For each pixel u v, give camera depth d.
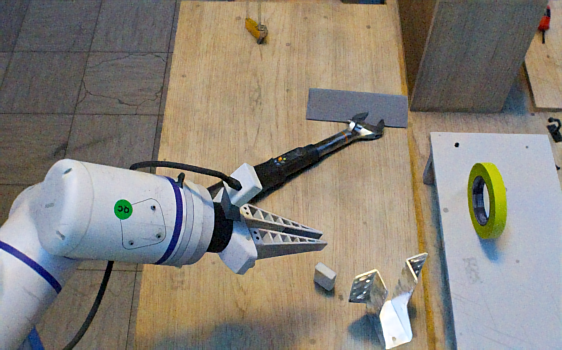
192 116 1.182
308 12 1.328
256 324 0.975
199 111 1.188
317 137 1.160
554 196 1.140
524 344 0.996
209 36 1.289
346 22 1.314
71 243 0.641
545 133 1.359
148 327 0.970
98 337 1.880
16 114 2.313
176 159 1.131
